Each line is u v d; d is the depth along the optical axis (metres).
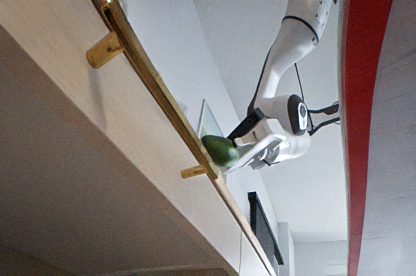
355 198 0.310
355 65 0.155
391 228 0.409
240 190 2.119
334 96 1.893
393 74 0.176
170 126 0.221
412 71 0.173
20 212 0.268
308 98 1.955
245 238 0.446
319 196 3.378
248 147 0.515
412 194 0.312
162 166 0.207
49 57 0.107
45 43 0.105
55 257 0.430
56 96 0.115
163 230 0.301
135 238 0.328
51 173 0.197
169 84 1.062
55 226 0.303
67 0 0.118
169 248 0.354
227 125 1.913
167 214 0.240
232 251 0.373
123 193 0.229
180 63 1.175
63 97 0.116
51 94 0.114
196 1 1.387
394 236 0.435
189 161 0.256
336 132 2.267
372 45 0.144
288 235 4.081
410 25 0.151
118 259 0.415
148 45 0.902
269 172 3.040
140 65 0.128
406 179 0.286
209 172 0.227
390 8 0.130
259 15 1.425
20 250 0.406
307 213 3.846
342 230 4.209
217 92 1.738
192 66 1.322
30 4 0.101
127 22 0.114
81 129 0.137
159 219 0.275
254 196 2.307
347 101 0.181
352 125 0.203
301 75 1.763
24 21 0.098
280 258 3.673
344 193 3.219
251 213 2.436
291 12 0.479
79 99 0.123
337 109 0.732
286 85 1.867
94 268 0.478
